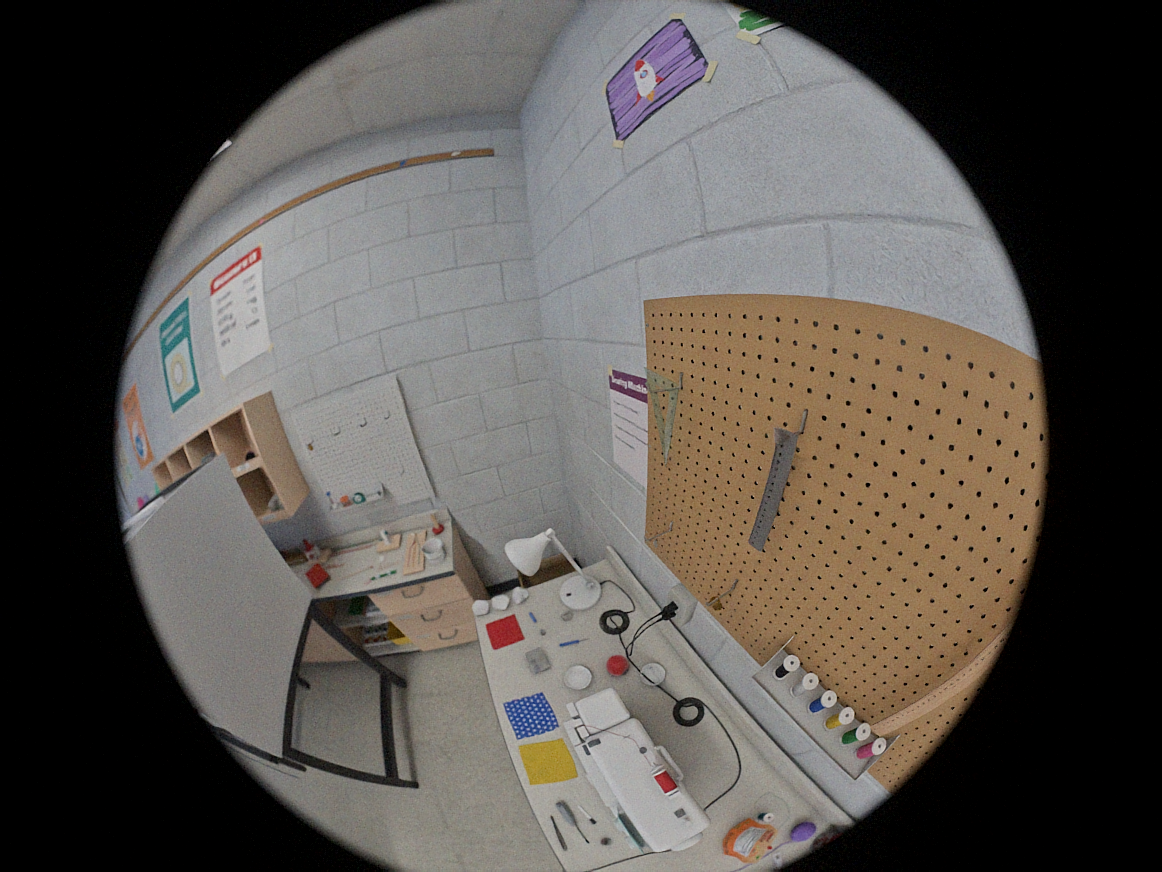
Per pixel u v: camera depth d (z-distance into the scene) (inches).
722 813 7.16
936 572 3.84
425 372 43.34
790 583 11.97
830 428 8.93
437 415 47.02
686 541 21.69
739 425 14.14
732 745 14.28
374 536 47.63
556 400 51.85
